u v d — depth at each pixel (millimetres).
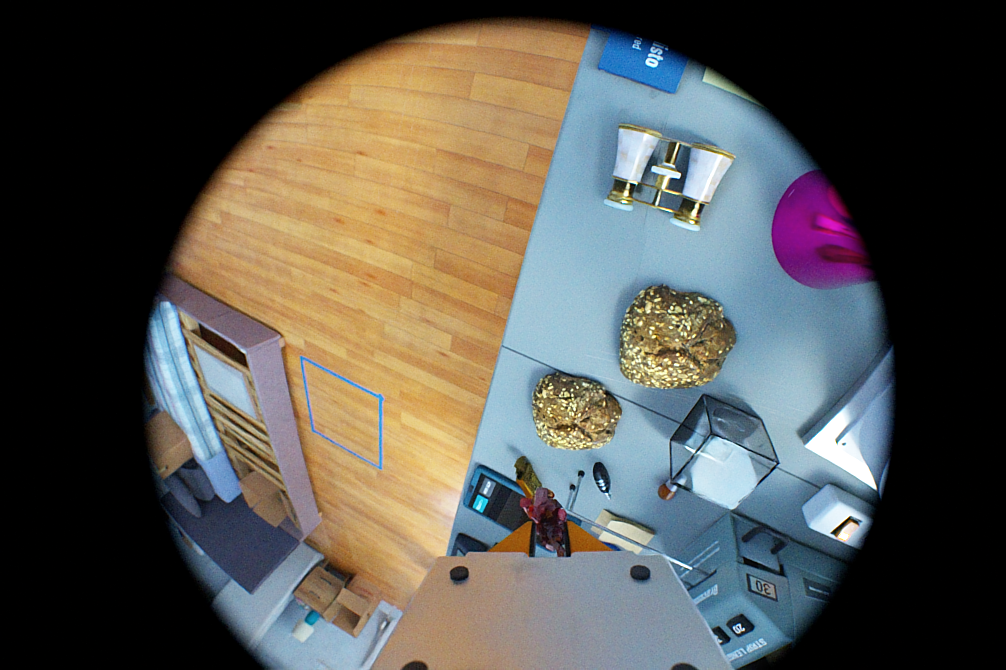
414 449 1880
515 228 1068
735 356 329
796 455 355
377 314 1463
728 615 339
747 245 276
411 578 2959
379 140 1056
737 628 324
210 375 1895
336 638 3281
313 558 3528
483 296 1236
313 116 1074
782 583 344
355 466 2231
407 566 2834
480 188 1038
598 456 460
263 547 2572
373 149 1080
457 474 1857
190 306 1713
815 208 208
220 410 2231
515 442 503
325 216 1292
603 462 463
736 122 229
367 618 3403
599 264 332
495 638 73
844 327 274
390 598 3562
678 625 72
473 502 604
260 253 1535
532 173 963
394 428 1846
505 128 919
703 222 280
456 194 1074
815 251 218
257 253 1542
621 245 316
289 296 1613
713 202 269
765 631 304
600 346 377
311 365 1834
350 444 2107
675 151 238
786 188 240
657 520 483
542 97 843
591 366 394
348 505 2614
